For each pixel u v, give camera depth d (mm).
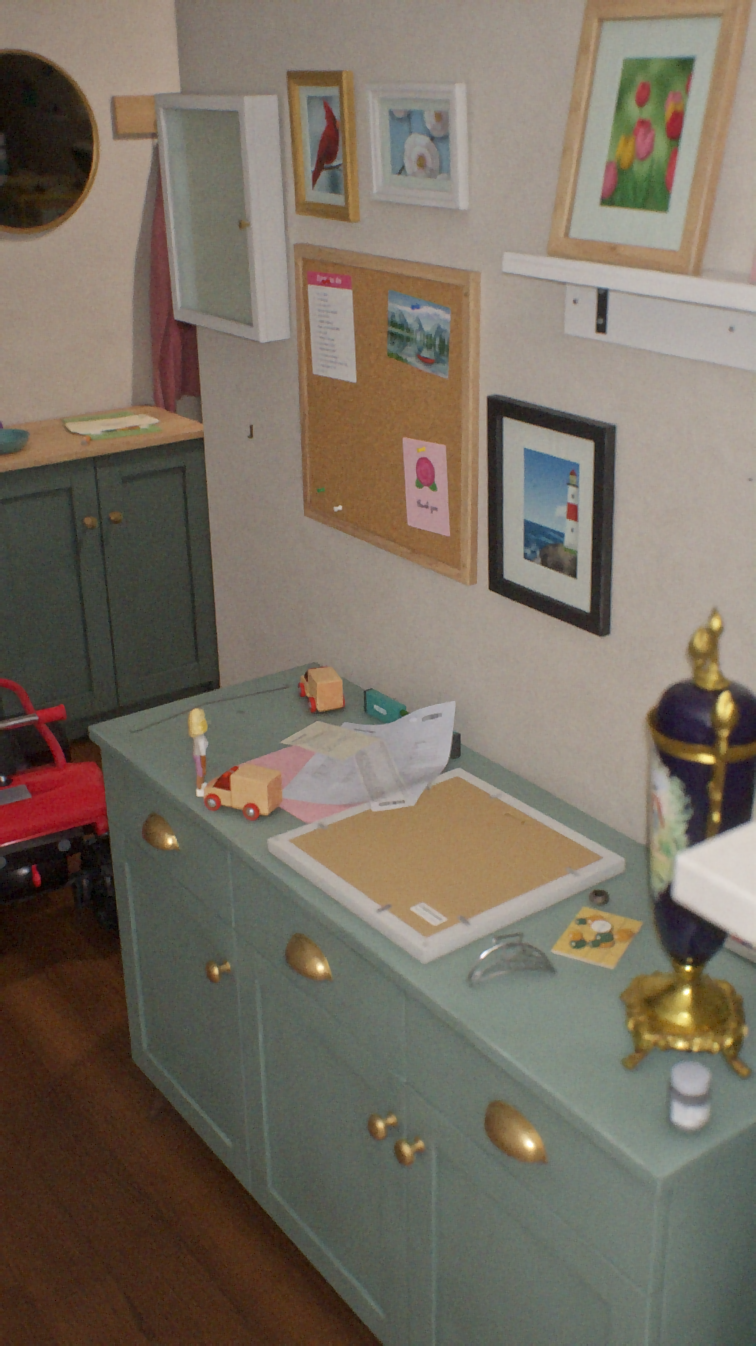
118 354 4226
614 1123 1483
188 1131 2650
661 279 1594
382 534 2350
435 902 1835
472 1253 1798
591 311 1820
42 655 3966
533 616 2104
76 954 3177
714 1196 1508
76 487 3858
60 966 3136
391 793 2102
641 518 1873
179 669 4236
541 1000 1676
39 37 3813
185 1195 2503
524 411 1965
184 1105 2483
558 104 1814
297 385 2475
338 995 1907
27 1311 2279
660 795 1465
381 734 2330
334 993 1915
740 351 1643
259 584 2760
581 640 2030
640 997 1608
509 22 1850
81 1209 2477
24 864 3062
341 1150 2034
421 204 2051
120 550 3996
